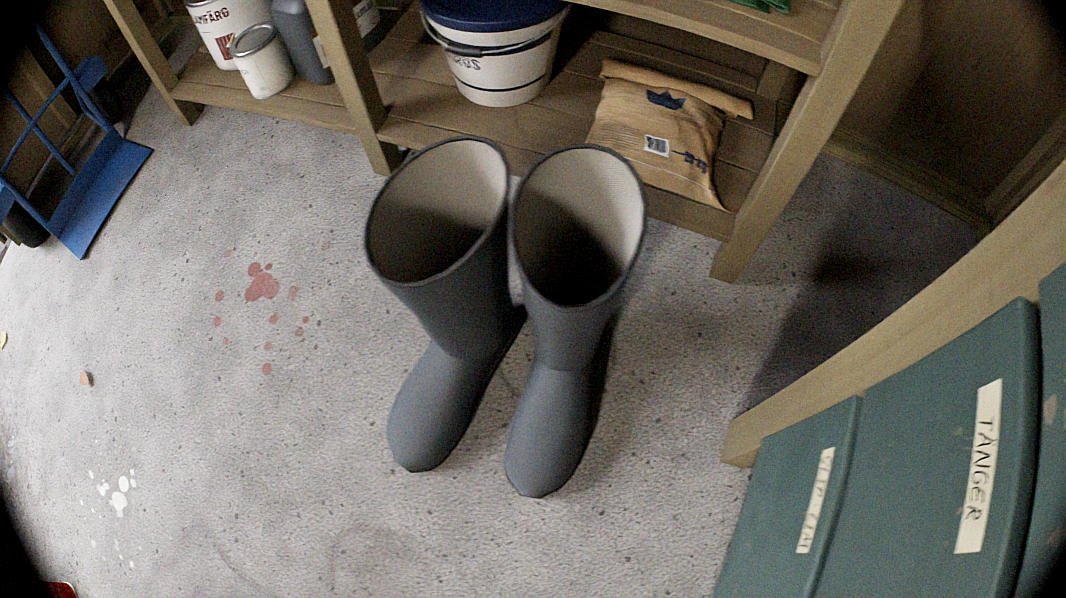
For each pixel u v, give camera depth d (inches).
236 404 31.53
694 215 31.10
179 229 37.44
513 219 18.86
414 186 21.05
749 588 16.12
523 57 30.01
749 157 33.05
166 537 27.11
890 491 10.33
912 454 10.00
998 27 22.61
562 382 27.98
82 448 29.14
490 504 29.42
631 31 40.46
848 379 16.73
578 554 28.17
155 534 27.09
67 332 33.35
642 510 29.20
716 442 30.79
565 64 36.47
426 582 27.34
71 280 35.58
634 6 18.77
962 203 36.56
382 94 35.48
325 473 29.92
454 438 29.69
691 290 34.96
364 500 29.32
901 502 9.62
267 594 26.27
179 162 40.60
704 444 30.77
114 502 27.58
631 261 18.26
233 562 26.96
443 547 28.28
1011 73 24.87
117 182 39.55
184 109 40.54
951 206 37.20
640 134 31.26
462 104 34.82
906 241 36.77
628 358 33.08
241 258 36.16
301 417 31.35
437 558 27.99
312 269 35.70
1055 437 5.15
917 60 29.82
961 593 5.94
